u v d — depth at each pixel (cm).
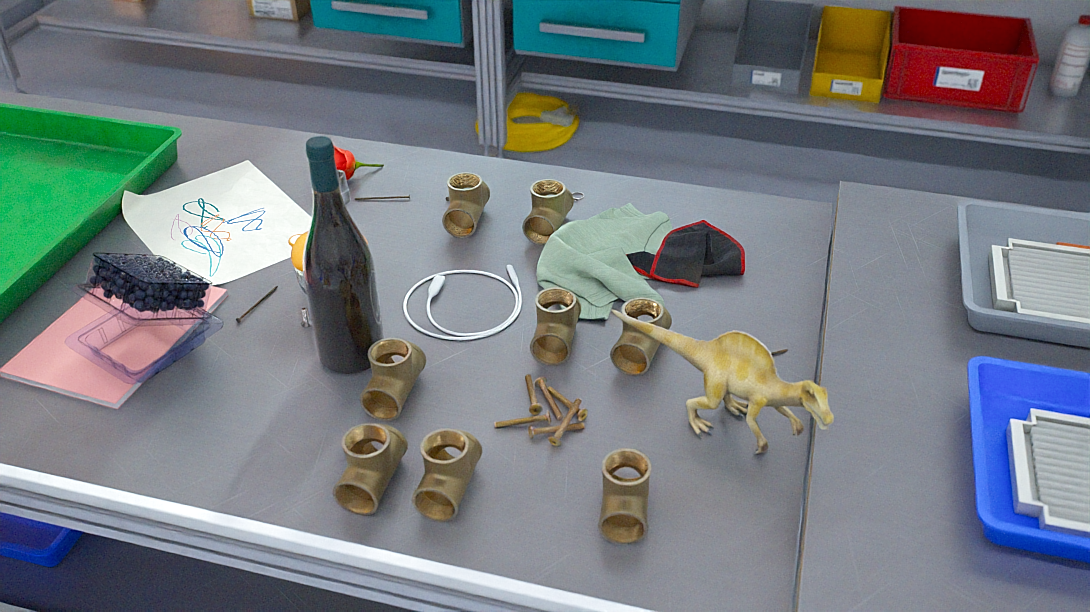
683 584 100.7
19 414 119.9
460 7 302.9
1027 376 113.2
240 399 121.6
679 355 127.2
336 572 103.2
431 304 135.5
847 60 335.3
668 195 156.0
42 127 169.3
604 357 127.0
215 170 162.6
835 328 124.8
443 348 128.6
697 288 137.8
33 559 145.8
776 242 146.1
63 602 142.4
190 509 105.9
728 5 355.5
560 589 100.3
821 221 150.1
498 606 99.2
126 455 114.7
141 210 153.6
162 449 115.4
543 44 301.4
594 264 135.6
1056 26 330.9
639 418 118.7
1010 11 332.0
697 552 103.7
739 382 111.2
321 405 120.7
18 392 122.8
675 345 115.4
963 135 304.7
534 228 147.4
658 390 122.3
